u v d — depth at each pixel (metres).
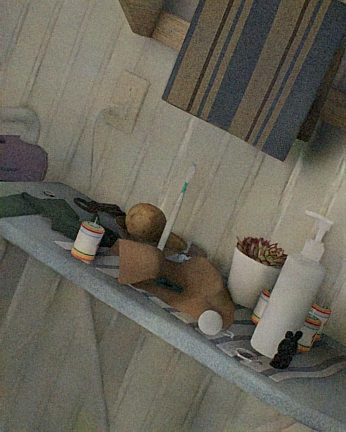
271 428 1.789
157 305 1.701
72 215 1.961
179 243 2.026
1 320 2.342
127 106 2.152
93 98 2.202
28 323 2.305
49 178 2.265
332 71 1.856
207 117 1.950
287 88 1.851
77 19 2.216
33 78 2.278
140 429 2.169
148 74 2.134
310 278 1.635
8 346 2.335
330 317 1.955
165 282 1.819
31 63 2.280
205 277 1.819
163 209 2.126
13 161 2.067
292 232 1.988
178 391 2.122
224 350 1.623
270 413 2.022
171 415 2.132
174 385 2.126
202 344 1.619
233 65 1.918
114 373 2.197
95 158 2.204
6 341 2.337
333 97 1.918
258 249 1.863
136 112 2.145
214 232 2.070
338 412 1.569
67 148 2.239
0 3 2.317
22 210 1.886
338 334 1.948
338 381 1.698
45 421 2.290
